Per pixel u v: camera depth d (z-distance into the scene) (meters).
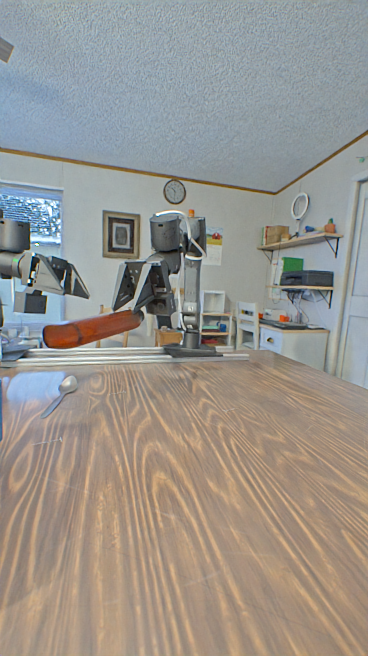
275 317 3.265
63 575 0.258
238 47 1.661
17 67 1.812
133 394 0.690
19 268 0.639
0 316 0.872
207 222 3.370
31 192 2.811
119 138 2.520
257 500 0.361
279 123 2.301
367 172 2.362
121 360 0.950
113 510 0.334
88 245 3.036
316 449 0.484
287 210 3.352
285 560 0.282
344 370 2.646
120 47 1.669
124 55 1.722
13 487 0.364
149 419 0.565
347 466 0.440
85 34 1.598
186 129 2.392
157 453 0.452
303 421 0.587
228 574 0.265
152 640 0.214
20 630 0.216
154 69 1.817
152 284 0.595
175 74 1.850
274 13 1.476
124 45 1.658
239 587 0.254
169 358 0.990
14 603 0.234
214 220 3.390
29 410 0.581
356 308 2.522
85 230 3.004
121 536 0.300
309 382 0.843
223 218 3.418
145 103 2.105
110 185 3.004
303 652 0.210
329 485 0.395
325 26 1.537
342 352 2.666
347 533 0.317
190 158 2.826
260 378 0.860
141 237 3.180
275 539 0.305
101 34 1.596
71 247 2.992
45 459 0.424
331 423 0.584
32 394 0.662
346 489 0.388
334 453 0.474
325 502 0.362
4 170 2.717
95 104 2.122
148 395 0.688
